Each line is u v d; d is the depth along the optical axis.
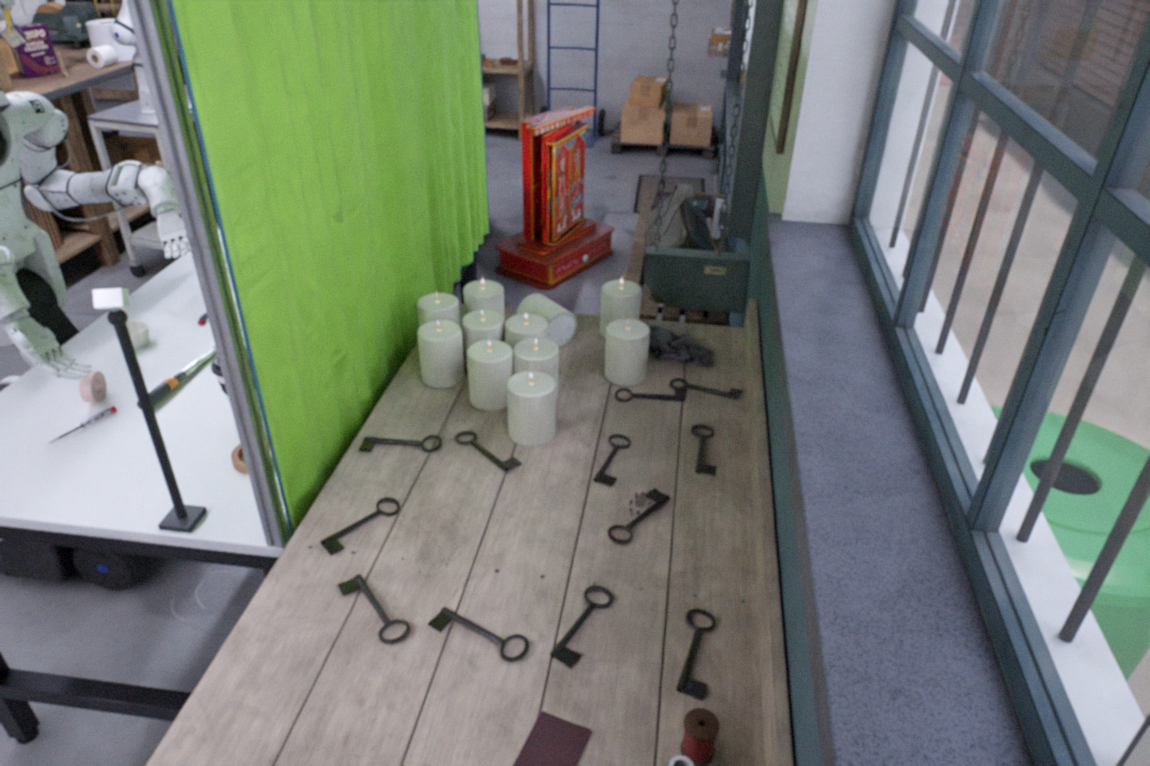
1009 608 0.702
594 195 5.108
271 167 1.221
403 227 1.816
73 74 3.831
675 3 1.890
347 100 1.448
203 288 1.136
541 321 1.660
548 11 5.730
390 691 1.047
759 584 1.173
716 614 1.164
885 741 0.622
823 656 0.688
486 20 6.072
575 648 1.109
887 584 0.758
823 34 1.356
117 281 3.965
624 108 5.664
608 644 1.116
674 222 2.928
